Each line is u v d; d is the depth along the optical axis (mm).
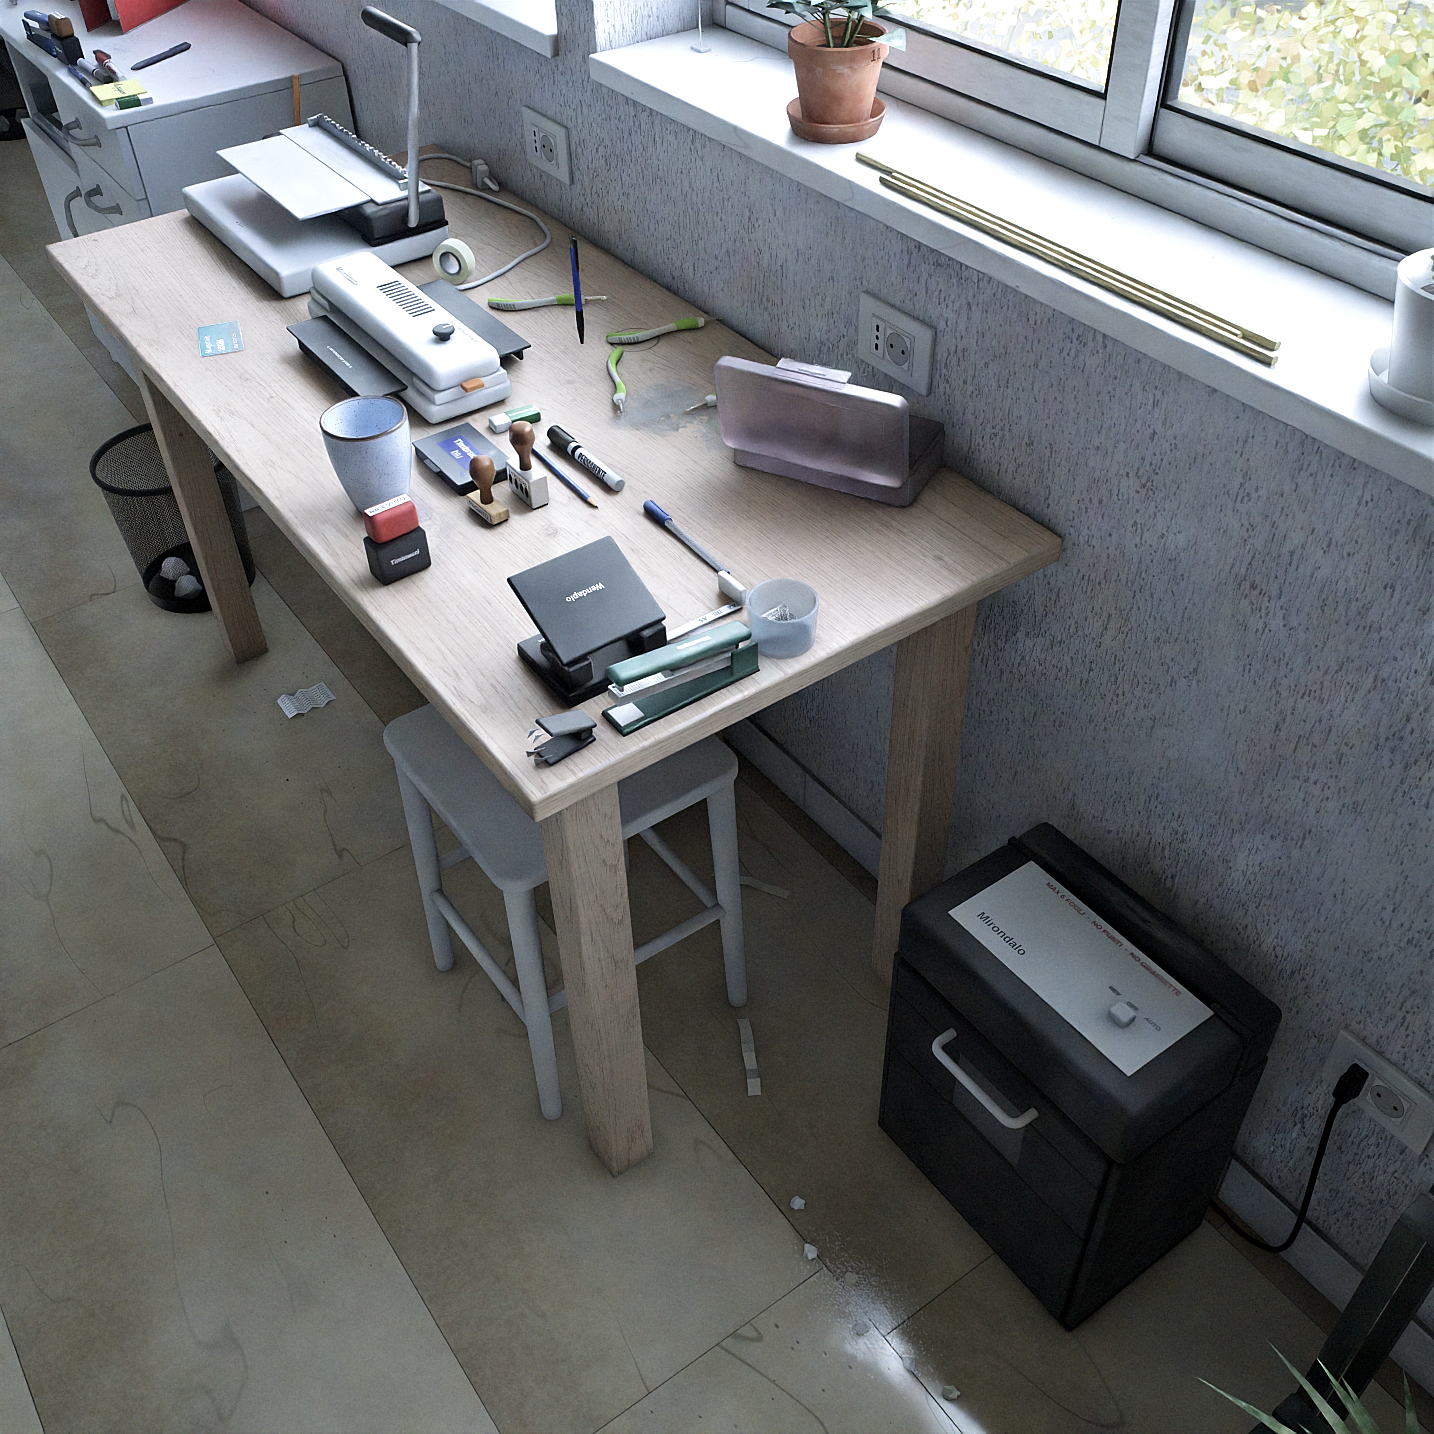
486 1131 1807
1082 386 1369
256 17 2707
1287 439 1199
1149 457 1335
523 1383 1573
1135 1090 1335
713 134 1669
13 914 2093
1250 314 1258
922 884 1807
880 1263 1665
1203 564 1334
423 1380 1578
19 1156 1797
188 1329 1627
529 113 2023
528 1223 1713
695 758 1652
